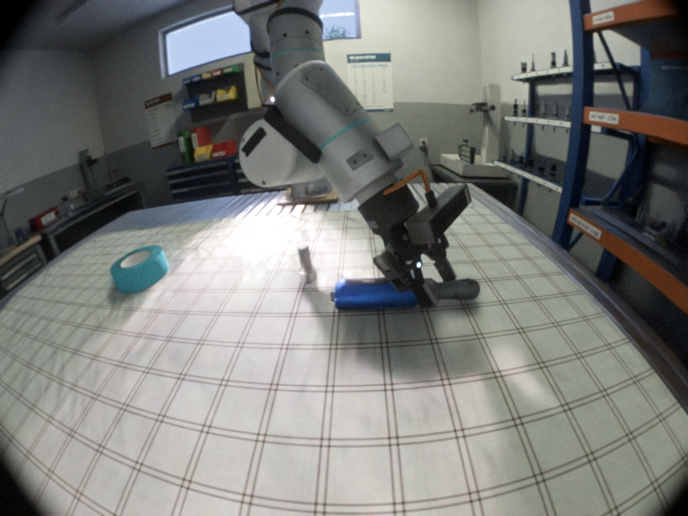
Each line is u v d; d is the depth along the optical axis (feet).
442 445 0.659
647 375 0.640
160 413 0.744
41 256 4.369
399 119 7.994
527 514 0.410
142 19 5.598
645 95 1.899
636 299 2.697
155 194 9.124
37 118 4.491
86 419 0.634
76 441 0.536
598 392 0.672
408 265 1.137
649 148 2.165
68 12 2.951
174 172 6.687
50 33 3.266
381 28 6.590
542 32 3.780
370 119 1.063
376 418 0.770
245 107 7.754
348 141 1.003
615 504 0.318
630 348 0.787
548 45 3.767
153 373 0.908
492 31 5.703
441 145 8.342
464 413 0.746
